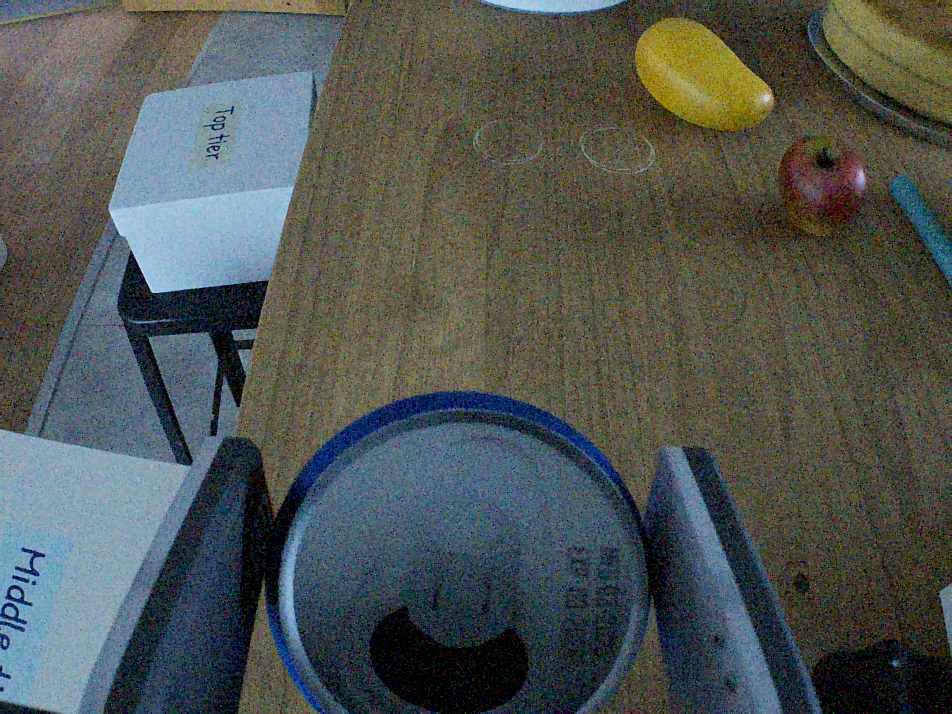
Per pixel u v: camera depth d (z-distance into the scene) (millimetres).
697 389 378
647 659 297
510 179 471
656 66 481
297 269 424
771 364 388
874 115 536
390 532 106
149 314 734
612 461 354
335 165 478
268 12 2348
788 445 358
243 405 370
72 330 1529
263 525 114
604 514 109
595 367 386
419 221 447
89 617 404
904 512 334
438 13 600
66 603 408
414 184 467
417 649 170
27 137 1974
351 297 412
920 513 333
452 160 481
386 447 109
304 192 463
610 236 442
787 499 341
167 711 70
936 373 385
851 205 403
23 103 2093
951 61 468
